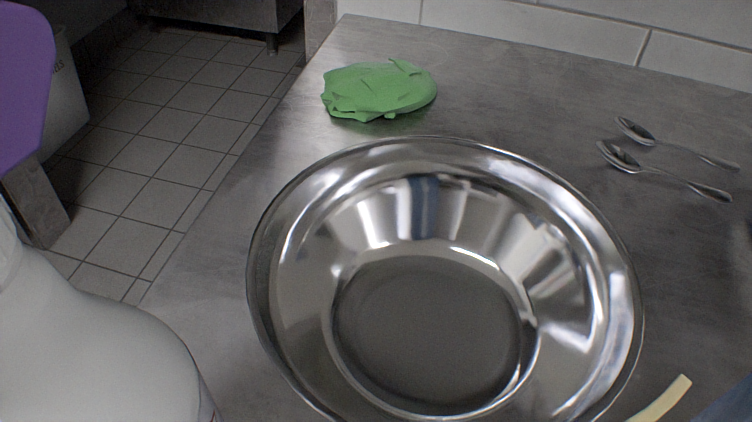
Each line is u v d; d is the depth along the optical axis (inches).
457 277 14.24
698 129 20.40
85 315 5.66
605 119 20.44
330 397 10.40
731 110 21.73
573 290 12.43
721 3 21.84
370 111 19.14
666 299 14.07
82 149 72.25
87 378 5.48
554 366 11.48
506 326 13.12
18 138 4.27
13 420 5.03
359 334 12.85
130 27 96.77
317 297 12.82
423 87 19.88
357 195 14.04
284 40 97.66
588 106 21.06
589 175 17.84
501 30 26.05
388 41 24.18
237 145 74.21
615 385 8.96
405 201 14.52
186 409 6.77
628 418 11.53
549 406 10.37
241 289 13.75
